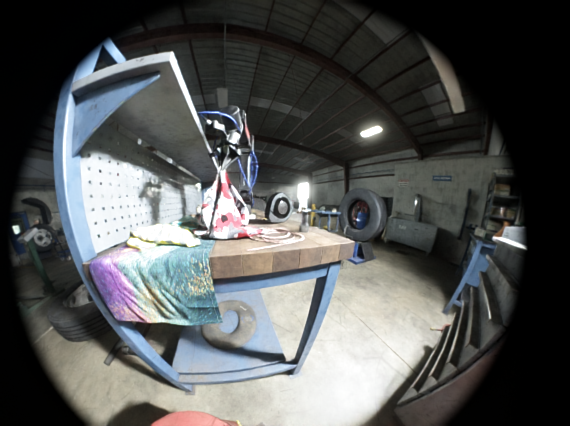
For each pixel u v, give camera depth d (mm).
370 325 784
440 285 943
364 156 10655
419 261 1719
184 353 466
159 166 493
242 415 313
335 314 985
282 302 1202
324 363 579
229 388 446
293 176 27436
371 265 1809
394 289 1145
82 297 471
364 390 353
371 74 2289
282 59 2686
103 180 192
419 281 1159
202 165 783
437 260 1629
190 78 3166
